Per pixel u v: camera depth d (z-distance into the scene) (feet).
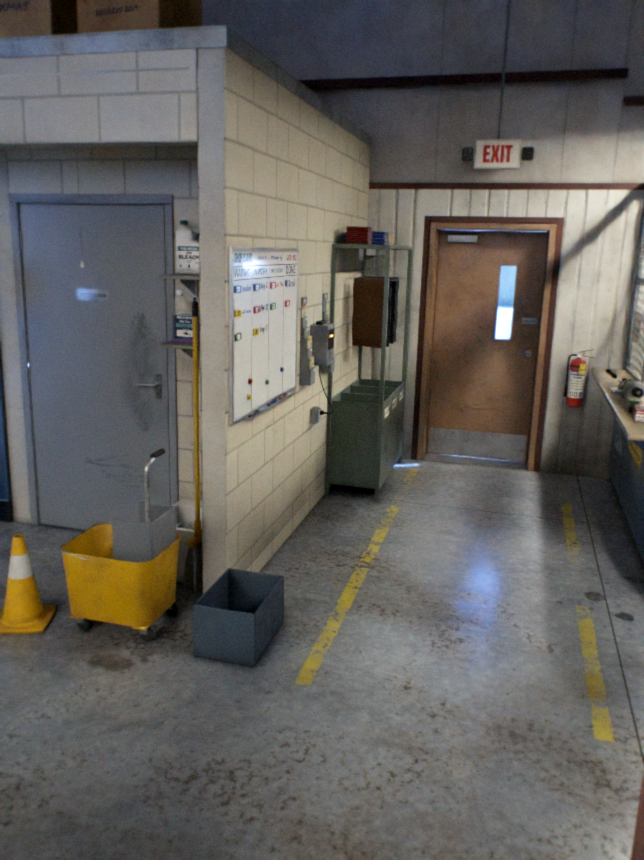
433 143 20.347
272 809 8.061
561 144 19.508
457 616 12.450
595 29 18.695
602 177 19.443
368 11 20.040
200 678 10.475
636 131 18.932
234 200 11.248
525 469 21.038
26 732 9.227
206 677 10.503
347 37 20.330
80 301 14.588
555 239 19.689
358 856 7.464
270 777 8.548
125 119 11.090
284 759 8.856
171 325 14.108
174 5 12.001
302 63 20.865
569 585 13.728
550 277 19.680
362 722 9.588
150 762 8.747
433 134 20.294
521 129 19.640
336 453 18.200
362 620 12.235
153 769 8.631
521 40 19.203
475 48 19.553
